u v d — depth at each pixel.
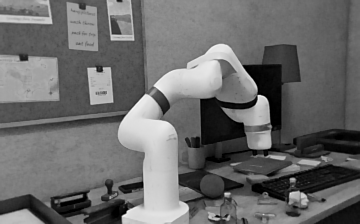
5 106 1.121
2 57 1.106
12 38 1.122
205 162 1.641
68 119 1.242
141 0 1.402
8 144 1.147
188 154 1.534
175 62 1.556
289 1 2.062
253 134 1.090
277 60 1.764
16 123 1.138
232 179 1.373
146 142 0.807
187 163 1.542
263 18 1.926
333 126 2.488
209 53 0.934
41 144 1.210
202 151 1.519
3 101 1.115
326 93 2.401
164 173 0.806
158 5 1.479
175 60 1.556
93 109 1.305
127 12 1.369
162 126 0.804
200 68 0.914
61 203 1.101
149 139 0.802
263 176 1.328
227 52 0.935
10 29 1.117
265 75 1.591
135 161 1.455
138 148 0.844
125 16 1.365
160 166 0.802
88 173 1.325
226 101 1.048
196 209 1.063
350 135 2.207
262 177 1.316
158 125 0.807
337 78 2.477
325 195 1.189
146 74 1.438
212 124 1.396
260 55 1.934
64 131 1.256
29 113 1.165
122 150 1.412
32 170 1.198
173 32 1.538
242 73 0.980
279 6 2.007
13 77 1.128
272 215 1.004
